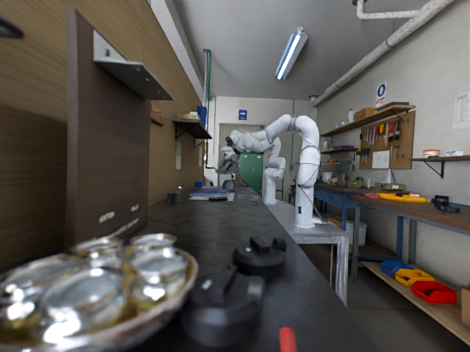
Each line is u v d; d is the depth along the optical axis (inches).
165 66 52.18
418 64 87.60
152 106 42.76
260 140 73.47
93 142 18.14
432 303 58.43
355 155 129.28
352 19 91.17
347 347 10.62
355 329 11.81
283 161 74.03
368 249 95.49
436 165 77.68
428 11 74.14
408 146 89.08
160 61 48.84
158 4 77.38
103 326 8.19
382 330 59.19
